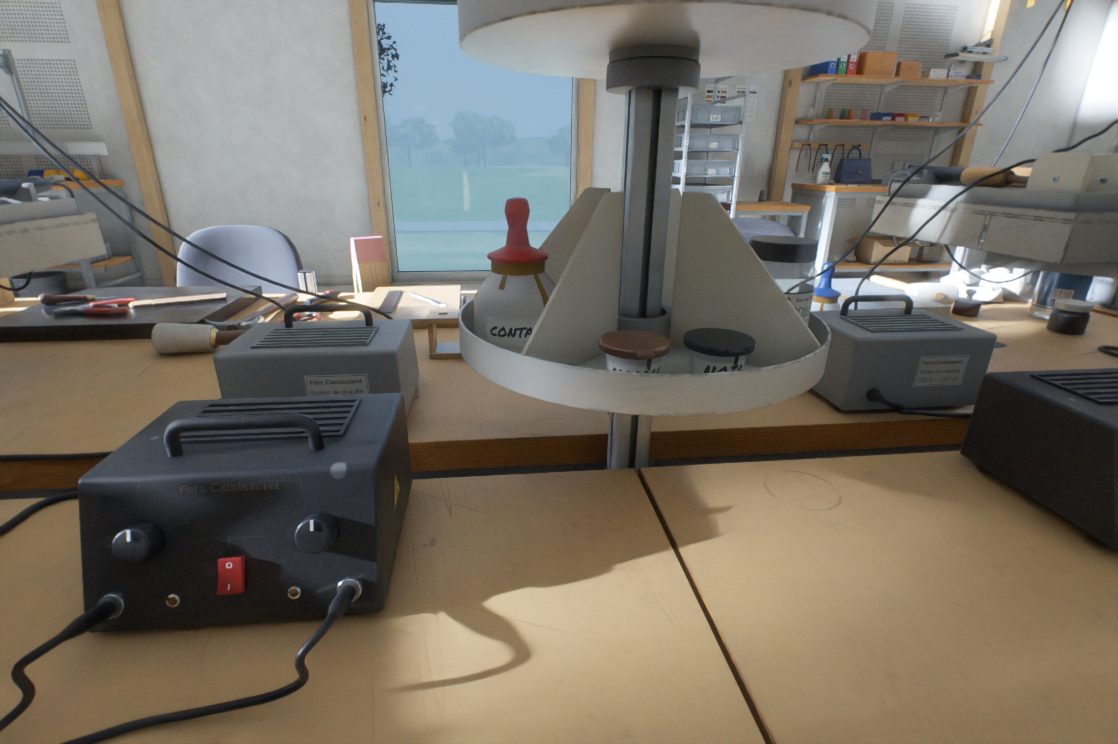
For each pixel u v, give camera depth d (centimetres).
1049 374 56.3
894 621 39.9
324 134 452.6
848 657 36.9
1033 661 36.7
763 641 38.1
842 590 42.8
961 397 73.4
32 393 76.6
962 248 340.1
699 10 34.7
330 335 66.3
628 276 54.0
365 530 38.9
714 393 41.2
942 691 34.6
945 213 91.2
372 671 35.6
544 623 39.5
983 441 58.2
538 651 37.2
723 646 38.3
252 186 460.5
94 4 404.1
